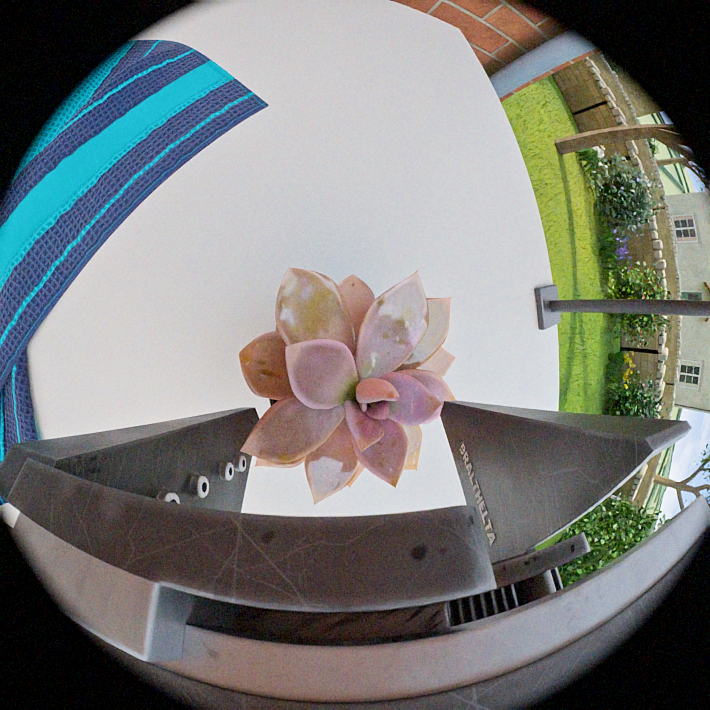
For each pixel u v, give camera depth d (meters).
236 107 0.157
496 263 0.294
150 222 0.150
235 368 0.190
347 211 0.213
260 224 0.186
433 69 0.235
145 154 0.134
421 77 0.229
